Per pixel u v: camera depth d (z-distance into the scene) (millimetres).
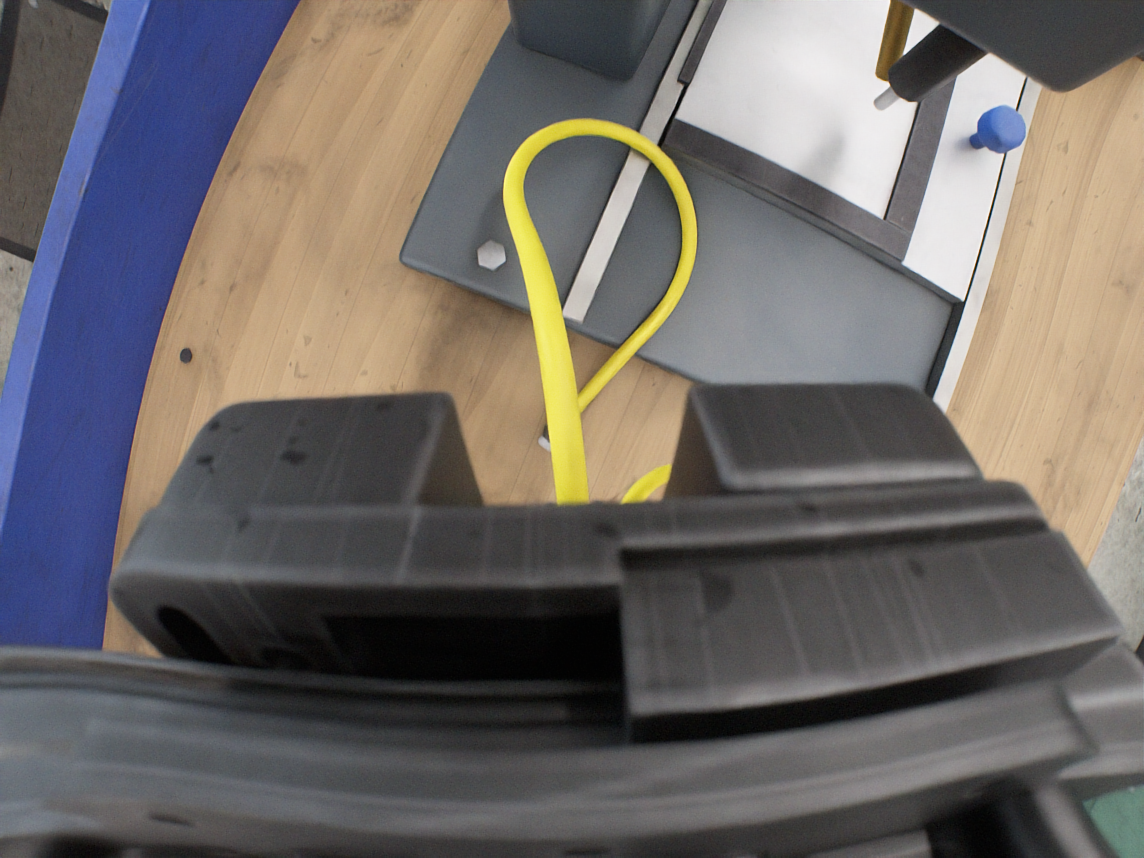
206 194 313
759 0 270
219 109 284
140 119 231
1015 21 131
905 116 279
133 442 333
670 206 297
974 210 285
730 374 309
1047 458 343
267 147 312
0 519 237
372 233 321
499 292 302
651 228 299
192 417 332
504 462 338
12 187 1119
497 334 329
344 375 331
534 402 334
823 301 304
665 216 298
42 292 223
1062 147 316
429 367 331
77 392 264
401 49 306
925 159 278
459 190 295
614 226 287
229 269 321
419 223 297
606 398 334
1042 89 311
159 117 242
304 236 320
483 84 287
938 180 283
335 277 323
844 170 283
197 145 282
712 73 276
